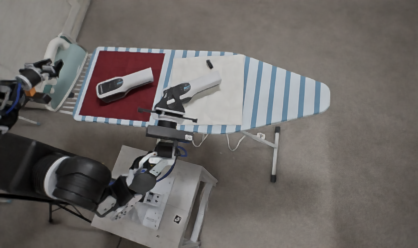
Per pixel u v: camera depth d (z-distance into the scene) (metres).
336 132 1.725
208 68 1.036
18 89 0.856
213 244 1.637
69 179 0.586
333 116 1.762
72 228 1.822
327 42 1.941
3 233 1.897
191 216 1.712
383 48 1.853
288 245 1.565
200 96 1.004
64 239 1.807
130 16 2.348
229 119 0.952
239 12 2.161
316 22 2.010
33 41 1.962
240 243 1.613
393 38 1.864
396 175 1.586
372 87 1.779
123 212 0.824
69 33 2.277
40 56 2.031
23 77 0.880
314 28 1.996
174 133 0.729
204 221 1.688
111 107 1.056
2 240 1.881
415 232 1.480
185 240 1.539
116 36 2.302
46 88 1.051
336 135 1.719
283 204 1.641
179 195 1.290
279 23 2.063
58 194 0.575
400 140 1.644
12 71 1.830
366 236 1.512
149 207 1.286
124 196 0.777
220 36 2.119
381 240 1.494
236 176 1.743
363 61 1.848
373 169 1.618
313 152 1.710
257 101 0.959
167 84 1.047
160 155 0.758
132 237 1.265
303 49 1.956
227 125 0.949
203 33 2.157
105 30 2.346
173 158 0.773
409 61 1.793
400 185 1.565
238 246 1.609
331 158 1.679
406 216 1.510
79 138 2.040
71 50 1.110
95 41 2.325
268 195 1.672
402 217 1.512
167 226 1.253
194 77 1.035
